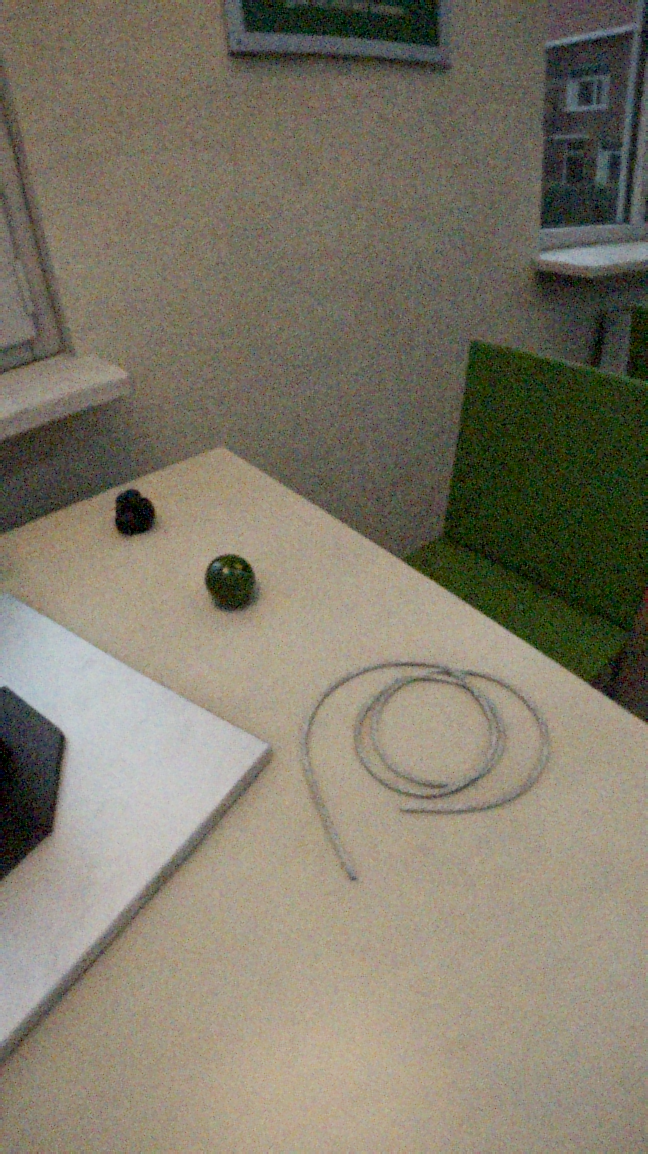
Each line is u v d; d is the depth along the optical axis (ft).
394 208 3.215
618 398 2.463
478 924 0.991
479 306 4.004
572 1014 0.831
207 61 2.240
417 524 4.725
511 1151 0.687
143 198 2.424
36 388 2.291
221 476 2.569
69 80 1.985
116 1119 0.759
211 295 2.864
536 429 2.866
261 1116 0.758
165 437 3.102
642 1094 0.718
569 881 1.031
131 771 1.300
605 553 2.765
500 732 1.334
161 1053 0.844
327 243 3.090
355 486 4.117
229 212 2.692
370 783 1.277
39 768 1.284
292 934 1.014
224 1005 0.911
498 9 2.878
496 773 1.259
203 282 2.804
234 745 1.342
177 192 2.497
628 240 5.101
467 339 4.089
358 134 2.844
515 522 3.154
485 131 3.285
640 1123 0.689
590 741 1.291
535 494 2.995
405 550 4.788
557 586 3.055
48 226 2.250
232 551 2.081
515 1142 0.695
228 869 1.136
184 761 1.315
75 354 2.614
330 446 3.814
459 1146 0.701
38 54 1.874
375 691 1.497
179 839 1.151
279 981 0.942
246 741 1.348
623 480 2.573
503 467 3.105
